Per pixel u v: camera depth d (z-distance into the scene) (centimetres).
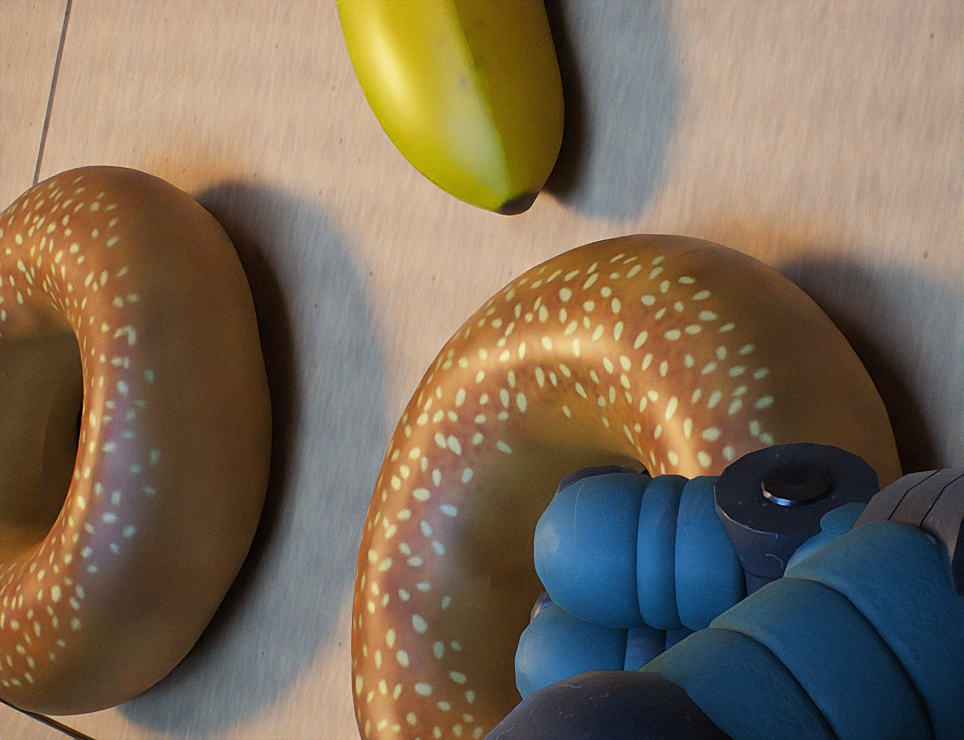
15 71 61.0
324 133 51.0
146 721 53.1
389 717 41.2
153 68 56.3
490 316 41.0
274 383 51.2
